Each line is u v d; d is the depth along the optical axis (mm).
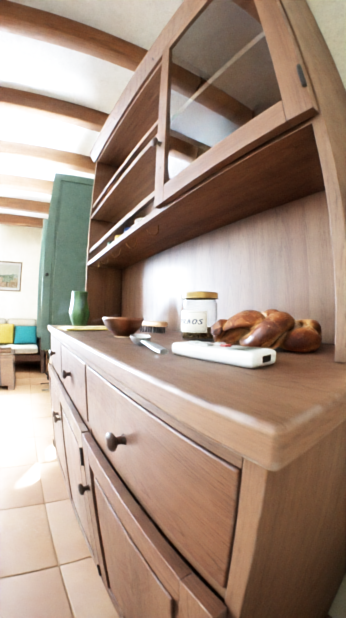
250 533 142
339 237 282
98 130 1744
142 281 1312
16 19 702
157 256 1182
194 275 933
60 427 924
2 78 1156
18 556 602
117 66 1252
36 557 620
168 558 209
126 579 328
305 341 374
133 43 1080
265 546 145
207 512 183
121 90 1478
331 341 497
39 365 4198
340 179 283
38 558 618
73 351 695
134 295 1395
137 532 265
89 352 449
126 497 320
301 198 559
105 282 1510
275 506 148
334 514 231
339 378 208
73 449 675
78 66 1208
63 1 740
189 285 958
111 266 1483
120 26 951
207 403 169
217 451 180
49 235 1641
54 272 1663
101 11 839
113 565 395
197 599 155
